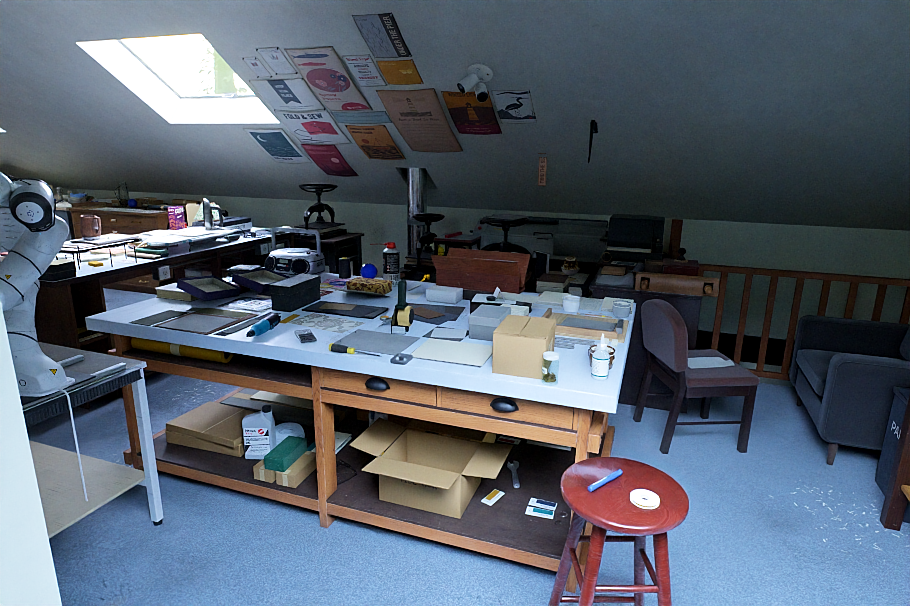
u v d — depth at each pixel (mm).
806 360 3296
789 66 3181
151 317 2514
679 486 1513
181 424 2784
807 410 3249
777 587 2111
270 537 2342
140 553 2237
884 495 2683
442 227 5790
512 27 3320
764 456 3029
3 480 830
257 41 3894
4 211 6588
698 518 2505
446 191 5405
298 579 2116
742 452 3062
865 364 2752
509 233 5078
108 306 5654
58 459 2469
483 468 2238
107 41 4572
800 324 3513
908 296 3548
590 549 1447
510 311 2408
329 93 4262
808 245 4728
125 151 5997
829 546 2337
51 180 7269
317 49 3835
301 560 2214
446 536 2200
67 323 3325
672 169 4334
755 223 4822
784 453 3062
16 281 1799
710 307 5104
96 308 3501
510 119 4143
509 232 5091
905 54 2953
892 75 3096
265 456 2455
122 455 2942
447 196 5498
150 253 3883
